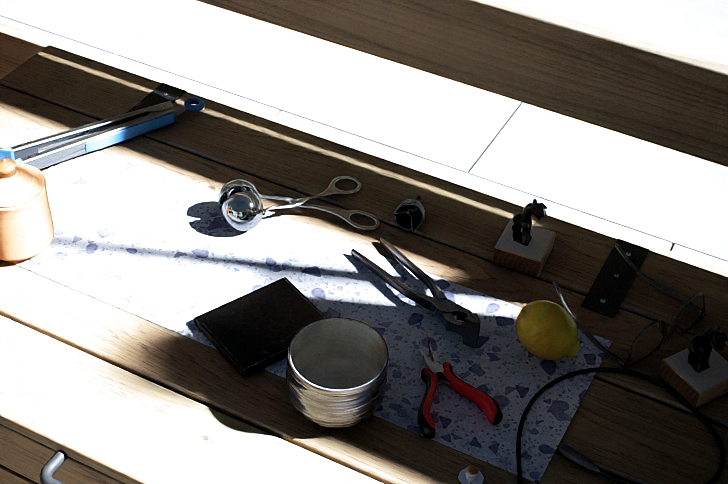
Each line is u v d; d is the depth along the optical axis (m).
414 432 1.242
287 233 1.470
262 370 1.298
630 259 1.463
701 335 1.275
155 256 1.427
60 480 1.314
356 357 1.277
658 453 1.236
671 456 1.233
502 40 1.490
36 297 1.366
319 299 1.385
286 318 1.343
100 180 1.532
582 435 1.249
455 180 1.666
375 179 1.562
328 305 1.378
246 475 1.189
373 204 1.523
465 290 1.408
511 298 1.403
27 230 1.376
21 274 1.394
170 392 1.267
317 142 1.618
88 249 1.431
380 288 1.404
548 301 1.306
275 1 1.619
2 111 1.638
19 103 1.654
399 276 1.421
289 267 1.424
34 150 1.544
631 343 1.356
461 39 1.517
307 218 1.496
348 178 1.554
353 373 1.278
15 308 1.351
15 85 1.687
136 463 1.194
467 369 1.312
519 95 1.524
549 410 1.272
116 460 1.195
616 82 1.449
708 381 1.281
